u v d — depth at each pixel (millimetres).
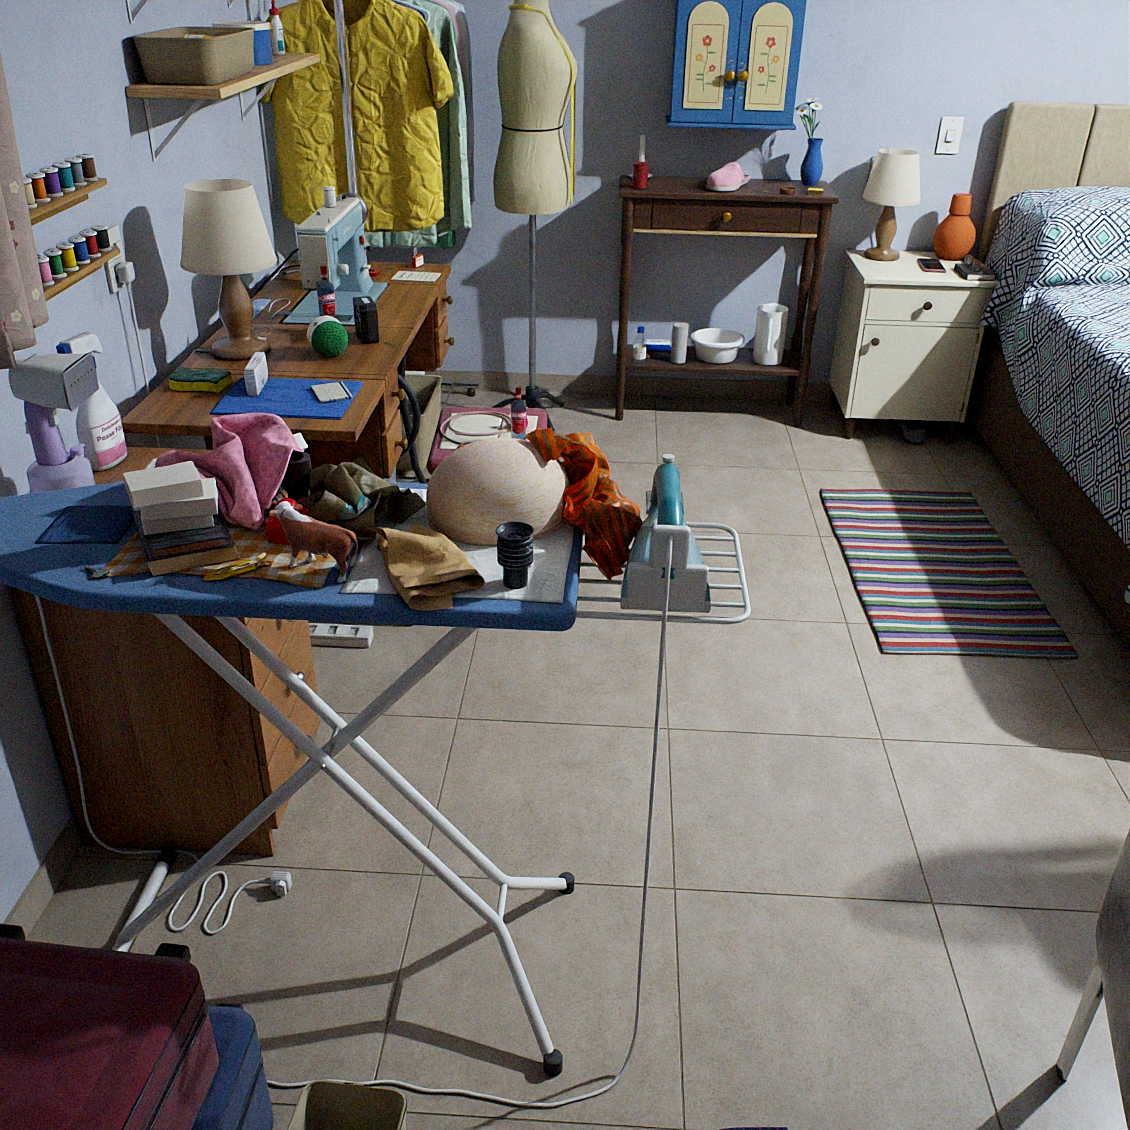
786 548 3260
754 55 3538
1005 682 2685
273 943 1956
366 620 1346
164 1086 1273
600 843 2185
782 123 3640
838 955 1953
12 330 1585
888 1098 1712
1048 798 2322
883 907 2052
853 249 4016
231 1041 1498
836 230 3985
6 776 1886
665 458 1449
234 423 1545
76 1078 1209
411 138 3056
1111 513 2767
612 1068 1750
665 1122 1672
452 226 3449
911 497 3551
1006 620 2920
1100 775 2389
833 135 3823
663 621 1339
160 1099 1265
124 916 2004
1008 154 3741
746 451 3876
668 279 4111
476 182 3973
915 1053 1782
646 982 1896
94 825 2125
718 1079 1736
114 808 2099
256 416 1552
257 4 2979
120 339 2246
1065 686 2674
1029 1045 1799
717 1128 1664
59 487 1789
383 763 1750
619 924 2006
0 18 1771
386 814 1685
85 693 1959
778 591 3044
